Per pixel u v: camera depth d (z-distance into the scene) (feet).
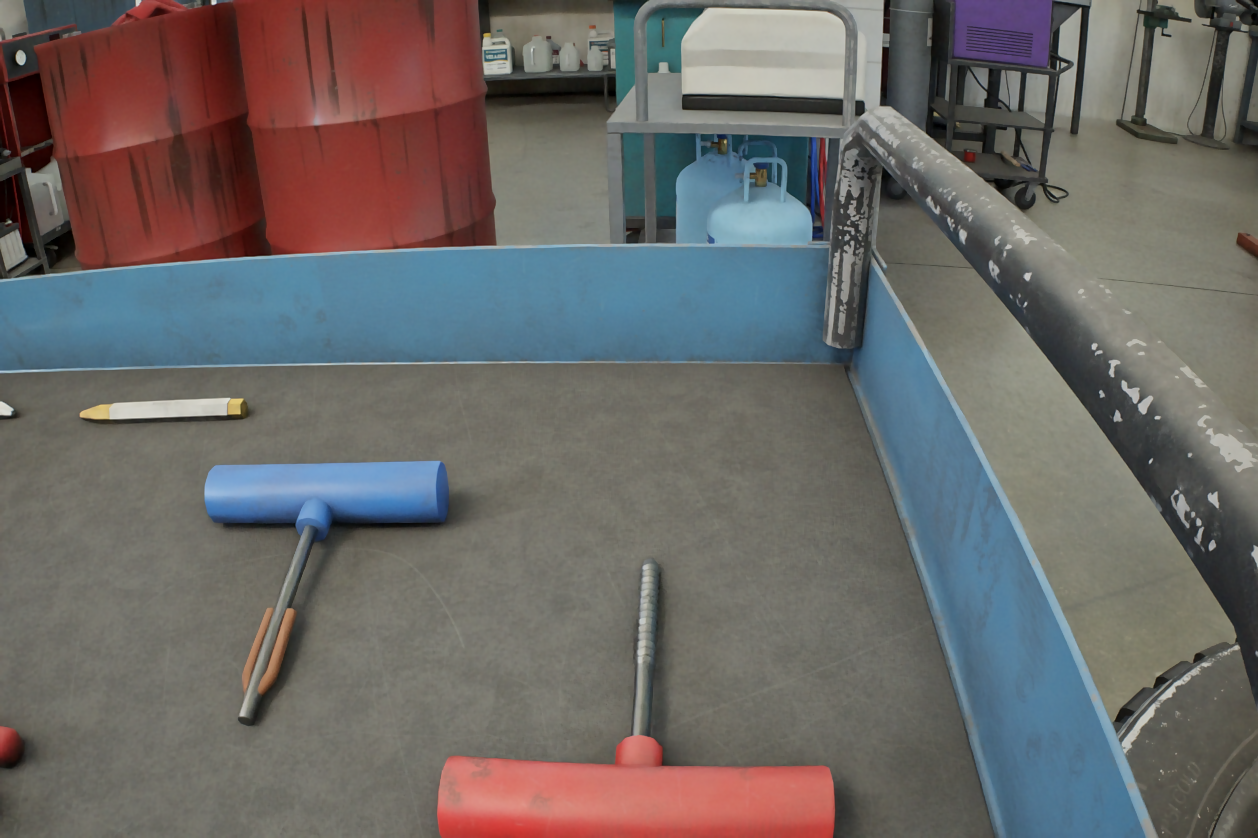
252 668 0.905
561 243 9.878
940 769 0.778
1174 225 10.649
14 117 10.252
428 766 0.816
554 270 1.502
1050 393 6.481
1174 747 1.296
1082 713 0.585
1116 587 4.470
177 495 1.243
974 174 0.798
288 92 5.482
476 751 0.833
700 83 5.511
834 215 1.363
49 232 10.448
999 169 10.927
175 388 1.561
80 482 1.281
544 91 19.871
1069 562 4.704
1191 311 7.935
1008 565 0.772
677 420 1.386
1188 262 9.286
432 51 5.601
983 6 9.784
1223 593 0.333
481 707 0.885
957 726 0.823
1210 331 7.496
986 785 0.761
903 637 0.944
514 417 1.413
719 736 0.840
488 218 6.686
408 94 5.619
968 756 0.787
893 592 1.011
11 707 0.851
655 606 0.977
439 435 1.372
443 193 6.119
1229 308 8.025
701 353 1.563
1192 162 14.626
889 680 0.889
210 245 6.545
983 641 0.828
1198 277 8.834
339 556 1.112
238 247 6.800
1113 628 4.190
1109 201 11.559
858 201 1.312
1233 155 15.740
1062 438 5.893
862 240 1.356
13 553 1.112
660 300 1.516
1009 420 6.145
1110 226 10.441
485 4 18.412
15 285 1.587
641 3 7.761
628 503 1.197
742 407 1.414
